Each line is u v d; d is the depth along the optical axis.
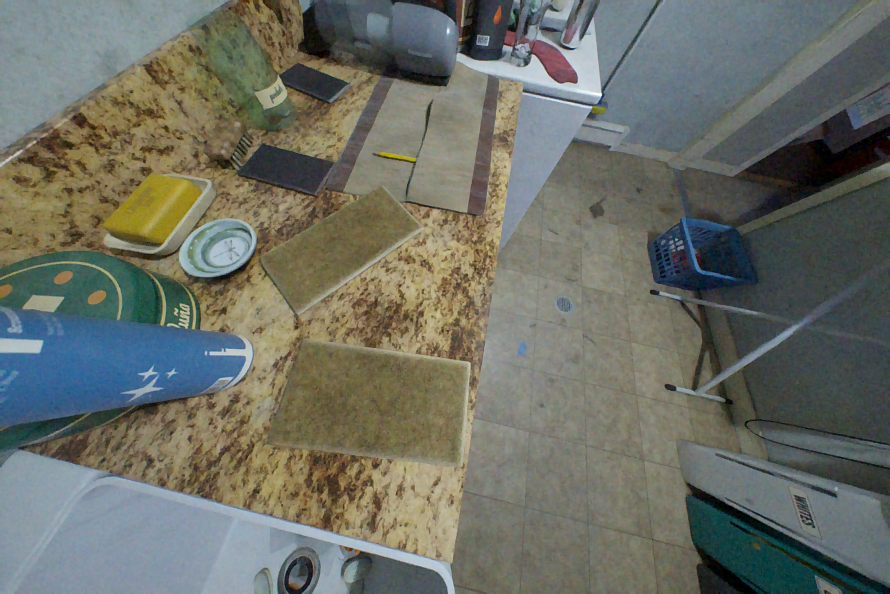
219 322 0.266
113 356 0.141
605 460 1.013
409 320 0.284
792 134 1.511
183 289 0.264
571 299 1.312
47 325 0.121
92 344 0.134
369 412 0.235
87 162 0.262
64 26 0.239
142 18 0.288
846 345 0.863
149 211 0.273
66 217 0.257
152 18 0.296
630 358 1.202
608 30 1.278
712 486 0.899
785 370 0.997
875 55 1.153
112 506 0.271
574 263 1.411
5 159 0.217
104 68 0.269
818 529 0.650
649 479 0.997
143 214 0.271
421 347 0.272
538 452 1.006
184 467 0.213
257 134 0.391
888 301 0.801
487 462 0.978
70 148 0.249
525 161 0.723
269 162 0.358
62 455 0.210
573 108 0.558
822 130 1.736
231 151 0.341
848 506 0.614
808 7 1.071
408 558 0.243
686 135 1.664
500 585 0.835
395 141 0.408
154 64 0.296
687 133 1.651
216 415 0.231
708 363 1.222
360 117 0.424
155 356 0.163
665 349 1.236
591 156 1.824
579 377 1.145
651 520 0.941
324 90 0.441
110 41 0.269
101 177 0.275
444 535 0.208
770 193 1.807
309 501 0.211
